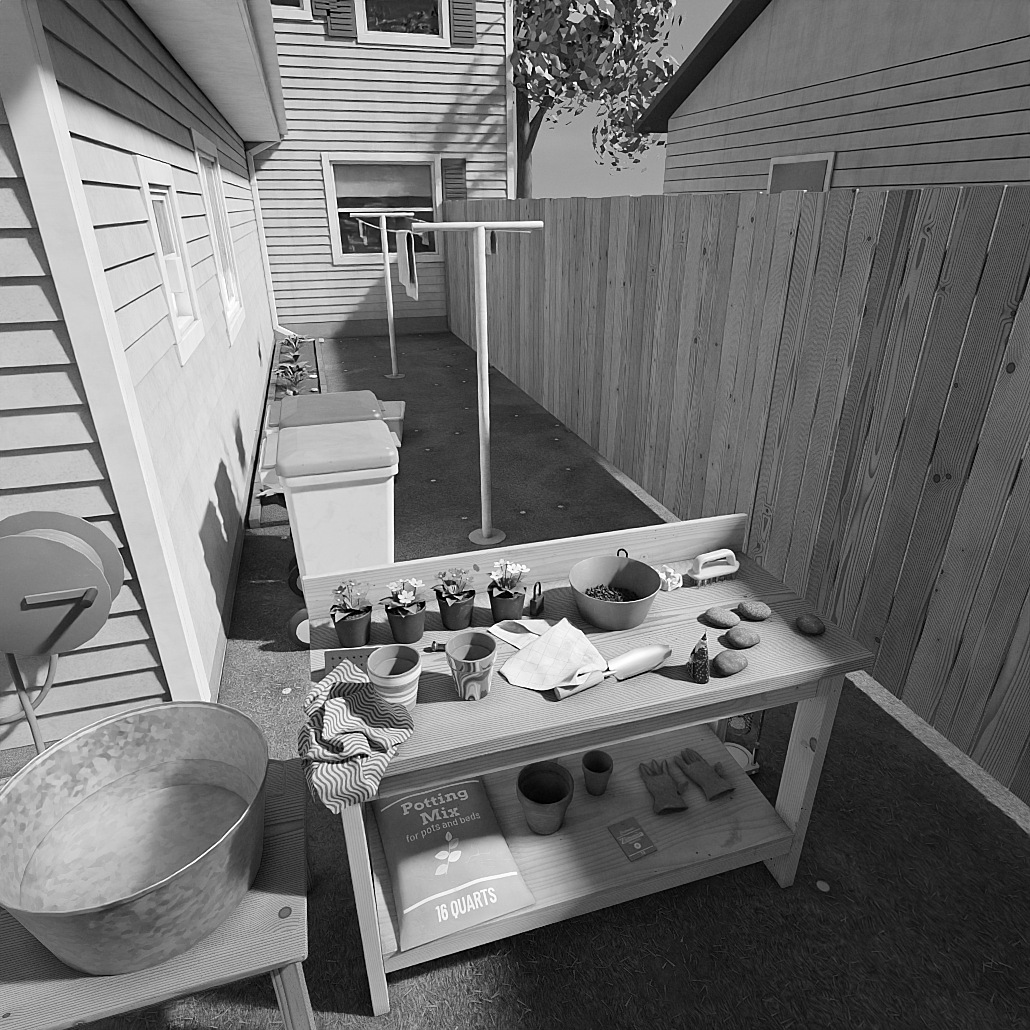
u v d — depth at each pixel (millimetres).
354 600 1584
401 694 1332
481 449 3659
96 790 1559
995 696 2145
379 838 1798
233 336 4635
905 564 2423
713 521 1922
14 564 1772
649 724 1464
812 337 2731
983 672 2175
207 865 1260
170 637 2235
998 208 1942
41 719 2241
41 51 1603
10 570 1775
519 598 1614
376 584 1692
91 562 1827
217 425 3536
